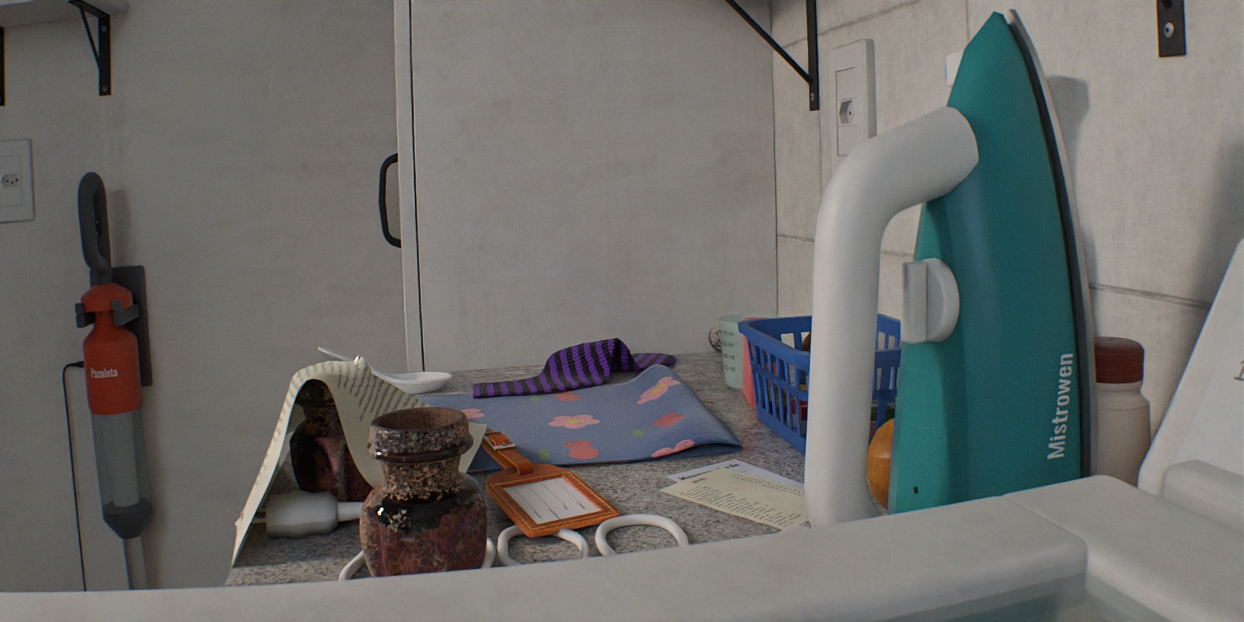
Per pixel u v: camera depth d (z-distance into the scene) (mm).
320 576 501
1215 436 315
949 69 618
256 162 1465
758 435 760
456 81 1047
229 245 1467
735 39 1111
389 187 1515
